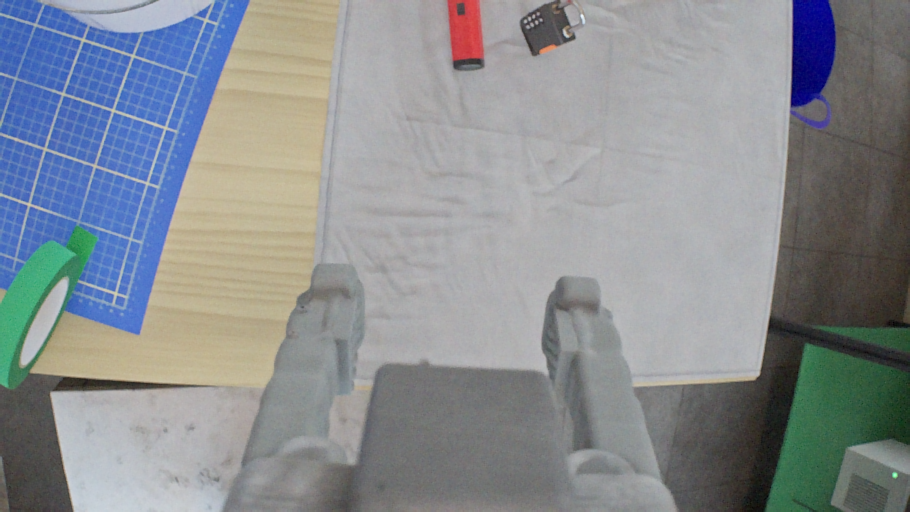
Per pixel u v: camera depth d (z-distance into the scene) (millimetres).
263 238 531
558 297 205
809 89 1453
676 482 1789
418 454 87
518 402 100
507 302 607
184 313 516
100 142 476
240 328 532
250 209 525
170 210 501
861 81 1885
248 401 684
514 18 578
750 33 669
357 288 207
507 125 587
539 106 595
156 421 653
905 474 1486
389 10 541
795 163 1804
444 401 99
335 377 181
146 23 444
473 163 581
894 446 1730
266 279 535
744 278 700
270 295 538
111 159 480
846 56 1849
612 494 108
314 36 524
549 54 593
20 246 462
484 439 91
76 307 483
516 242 603
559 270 621
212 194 513
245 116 514
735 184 681
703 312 685
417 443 89
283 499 103
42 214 466
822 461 1688
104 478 639
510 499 80
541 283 616
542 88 594
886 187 1979
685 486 1804
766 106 686
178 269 511
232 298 528
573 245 623
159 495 661
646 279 655
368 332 568
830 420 1673
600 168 623
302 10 518
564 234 618
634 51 622
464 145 576
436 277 582
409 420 94
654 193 647
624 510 104
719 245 682
